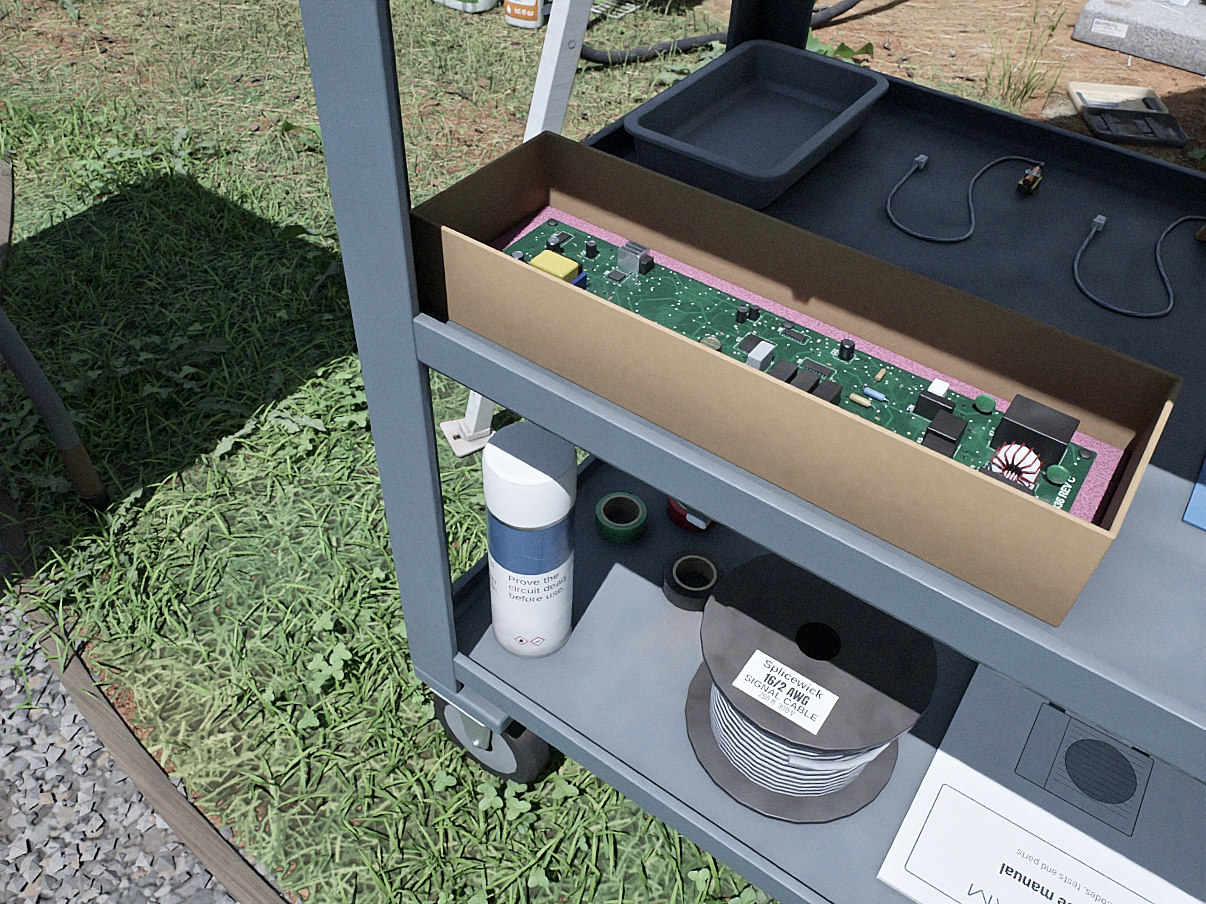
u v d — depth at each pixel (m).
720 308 0.563
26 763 0.925
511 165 0.590
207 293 1.451
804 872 0.678
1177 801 0.721
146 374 1.285
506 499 0.662
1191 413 0.536
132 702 0.972
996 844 0.692
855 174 0.708
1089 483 0.477
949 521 0.431
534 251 0.596
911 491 0.434
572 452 0.671
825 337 0.548
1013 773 0.732
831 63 0.760
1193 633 0.430
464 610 0.822
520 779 0.887
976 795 0.718
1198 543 0.468
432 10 2.146
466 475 1.211
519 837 0.892
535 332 0.527
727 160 0.643
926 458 0.419
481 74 2.001
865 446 0.435
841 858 0.686
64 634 1.027
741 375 0.455
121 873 0.857
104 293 1.429
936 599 0.418
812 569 0.454
